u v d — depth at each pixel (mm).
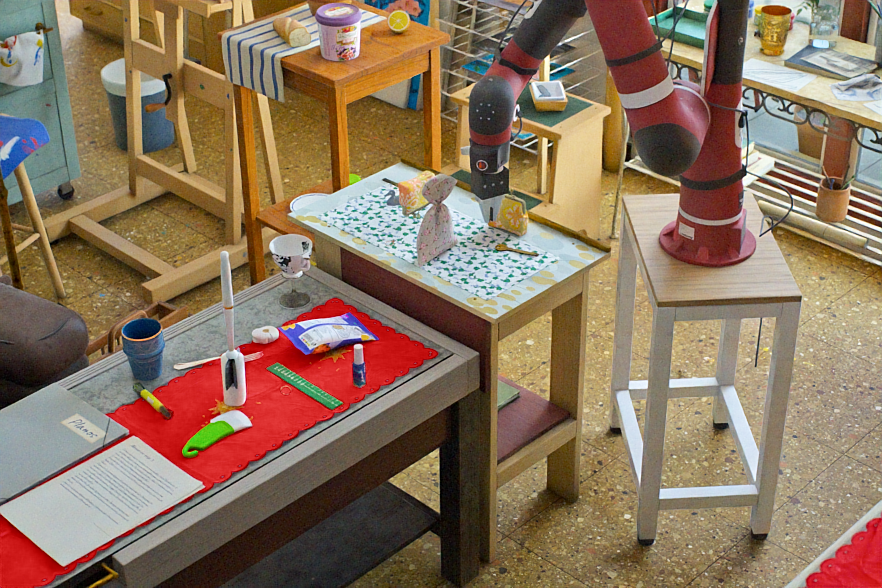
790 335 3146
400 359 3019
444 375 2977
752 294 3101
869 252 4530
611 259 4533
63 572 2490
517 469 3326
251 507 2695
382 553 3196
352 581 3139
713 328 4205
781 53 4151
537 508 3551
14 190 4675
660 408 3227
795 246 4590
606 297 4349
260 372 2984
